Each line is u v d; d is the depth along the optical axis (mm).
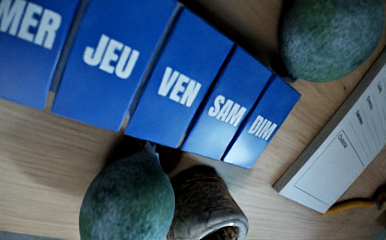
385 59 180
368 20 84
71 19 65
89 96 80
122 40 75
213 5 107
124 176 103
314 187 242
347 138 216
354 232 536
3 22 55
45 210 127
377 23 85
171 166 151
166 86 91
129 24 73
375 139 252
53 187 122
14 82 66
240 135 125
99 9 67
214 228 128
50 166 115
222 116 111
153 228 102
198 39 86
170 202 113
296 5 102
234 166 180
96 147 121
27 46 63
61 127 107
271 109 124
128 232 95
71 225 142
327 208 300
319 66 104
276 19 125
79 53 71
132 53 78
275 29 128
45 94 73
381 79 189
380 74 184
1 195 109
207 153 121
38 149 107
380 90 198
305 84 164
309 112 184
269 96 118
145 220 99
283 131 183
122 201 96
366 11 82
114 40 74
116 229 93
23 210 120
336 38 91
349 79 185
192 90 97
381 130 247
